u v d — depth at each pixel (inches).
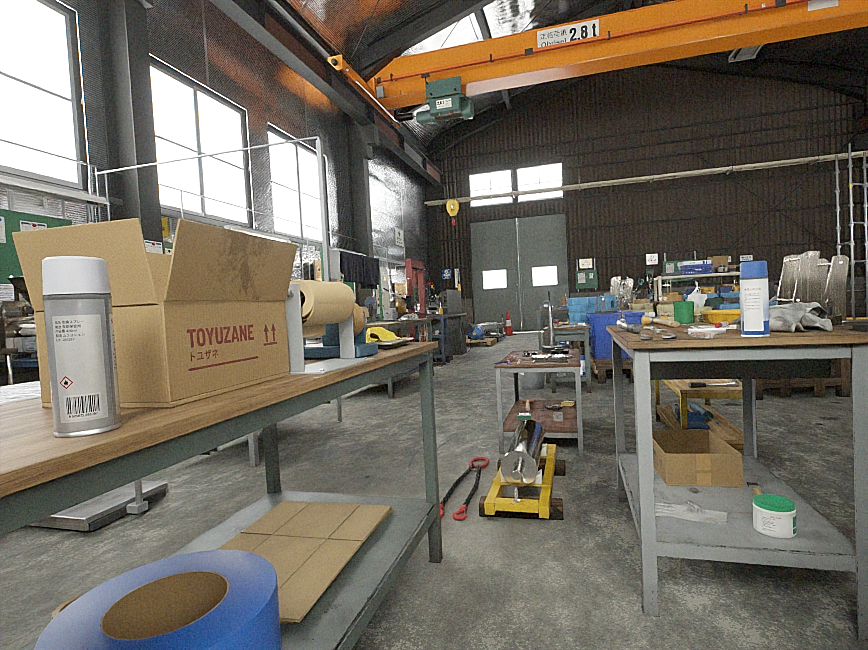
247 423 31.02
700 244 550.79
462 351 371.21
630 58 355.73
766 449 113.77
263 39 268.34
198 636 31.88
